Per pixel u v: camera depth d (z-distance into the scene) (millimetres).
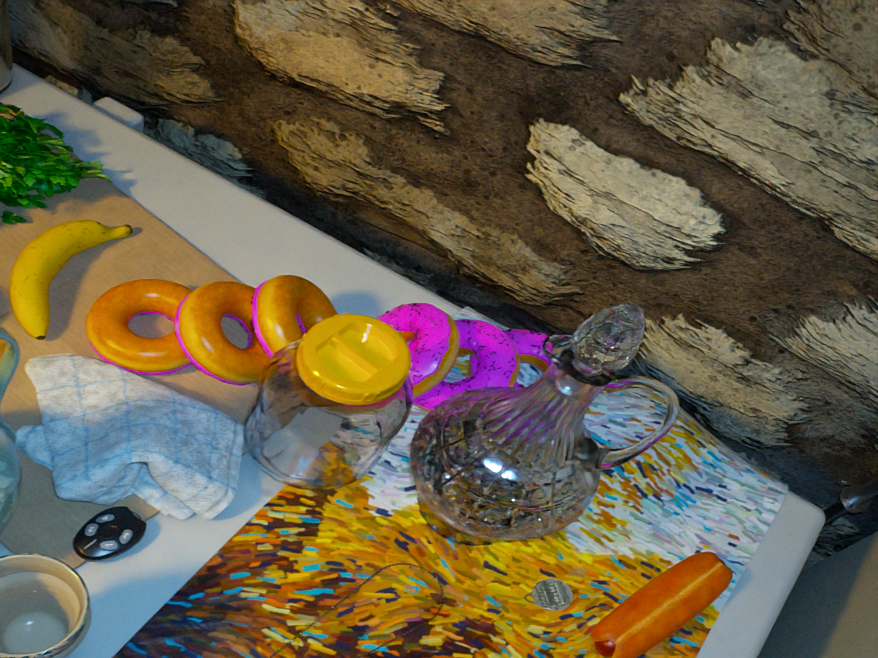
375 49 1005
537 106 966
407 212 1155
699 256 991
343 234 1269
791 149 846
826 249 922
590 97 933
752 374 1080
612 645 778
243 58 1121
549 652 789
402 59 1001
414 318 869
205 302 827
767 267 970
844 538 1202
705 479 926
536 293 1148
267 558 784
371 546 811
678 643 819
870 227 866
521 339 933
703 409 1149
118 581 746
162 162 1013
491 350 872
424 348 841
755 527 906
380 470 855
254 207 1004
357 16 983
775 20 786
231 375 829
